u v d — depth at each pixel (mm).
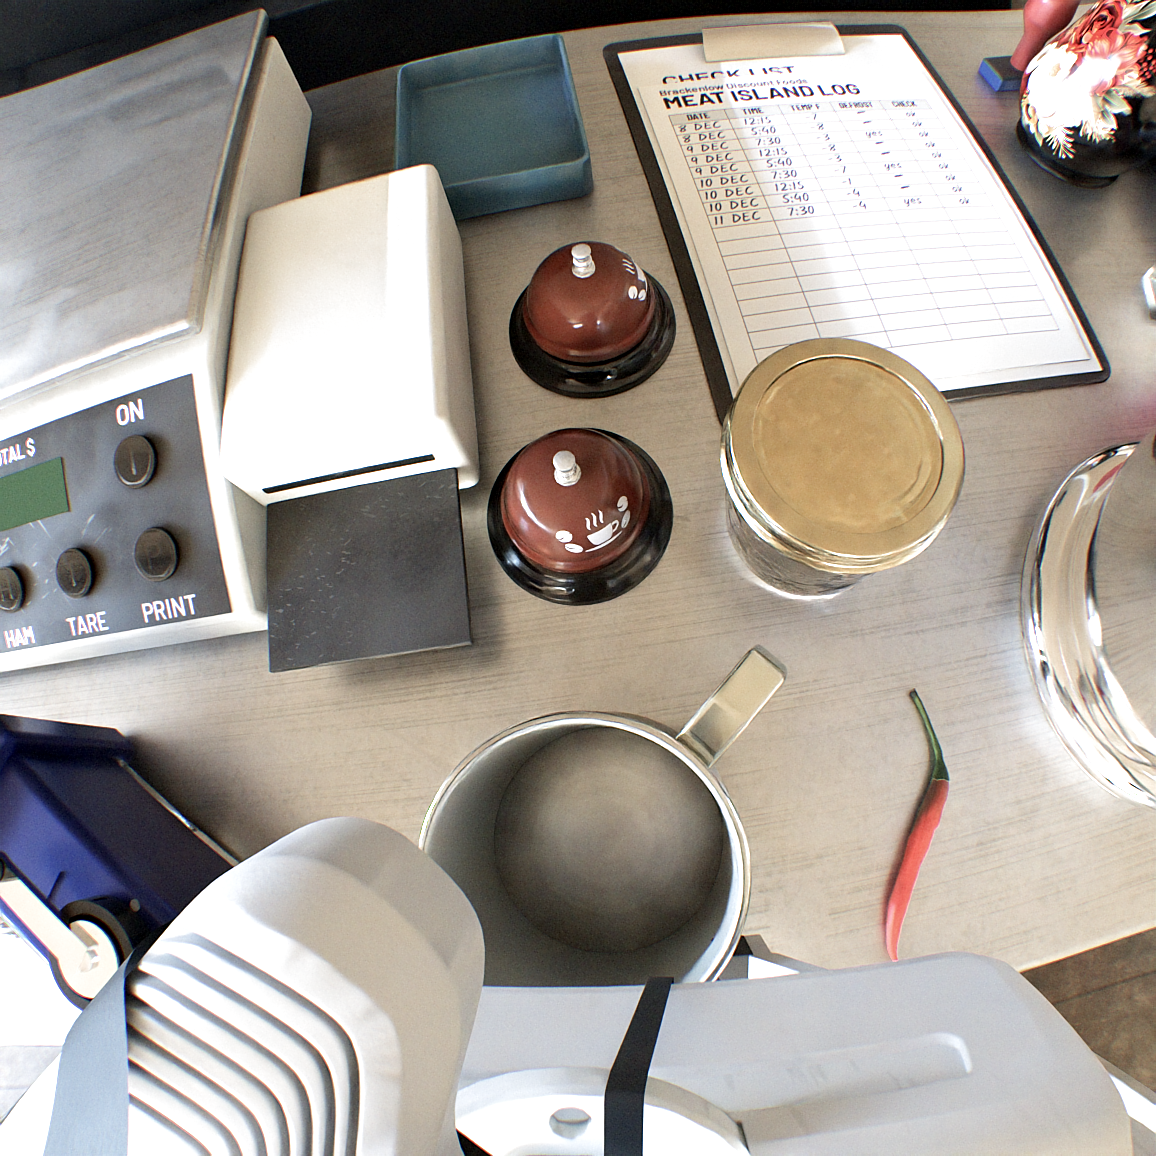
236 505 289
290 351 285
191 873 257
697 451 337
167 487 284
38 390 272
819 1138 89
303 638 287
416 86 418
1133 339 334
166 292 267
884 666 303
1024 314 337
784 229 361
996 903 270
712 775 183
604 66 419
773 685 190
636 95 402
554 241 377
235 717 322
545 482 289
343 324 285
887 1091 99
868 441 242
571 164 356
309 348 284
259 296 295
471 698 315
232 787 313
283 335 287
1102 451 299
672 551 325
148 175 294
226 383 287
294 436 273
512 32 494
